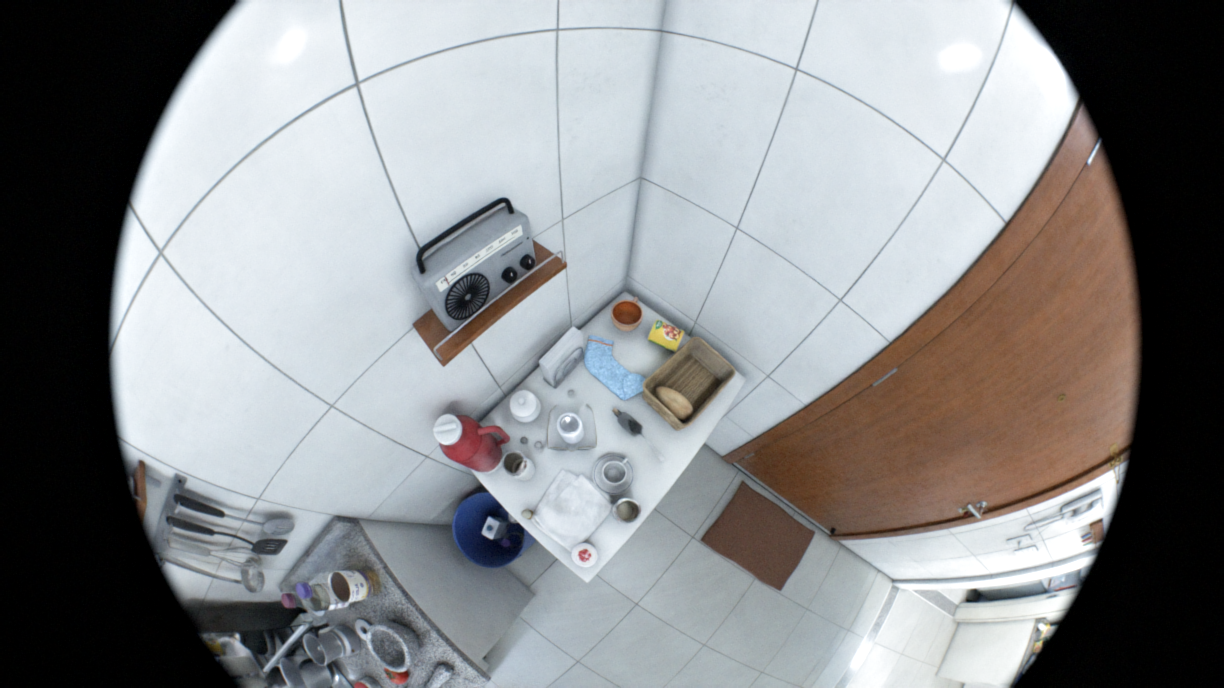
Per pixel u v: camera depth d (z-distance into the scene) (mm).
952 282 370
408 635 367
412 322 468
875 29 196
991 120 145
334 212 247
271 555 270
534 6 246
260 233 164
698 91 500
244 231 142
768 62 369
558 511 739
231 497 179
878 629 944
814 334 723
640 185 794
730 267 786
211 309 128
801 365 820
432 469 775
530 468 739
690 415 878
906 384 577
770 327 820
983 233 269
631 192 788
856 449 841
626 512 754
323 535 426
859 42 234
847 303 598
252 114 81
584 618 1097
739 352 979
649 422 903
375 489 577
